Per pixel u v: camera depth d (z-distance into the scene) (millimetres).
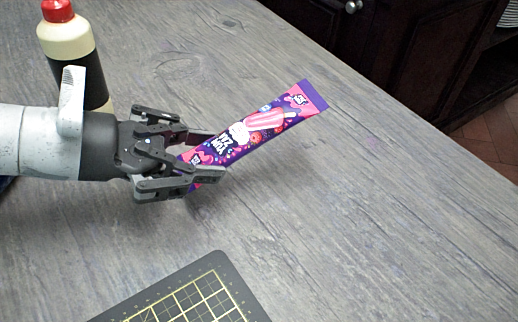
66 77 365
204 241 469
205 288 426
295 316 414
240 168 555
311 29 1125
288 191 531
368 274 453
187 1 906
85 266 438
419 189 549
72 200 498
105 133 385
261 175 548
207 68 722
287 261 458
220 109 642
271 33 827
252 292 429
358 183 549
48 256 443
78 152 373
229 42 791
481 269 467
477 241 495
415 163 584
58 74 515
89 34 502
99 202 499
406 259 470
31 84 656
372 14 926
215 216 495
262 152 580
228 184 533
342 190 539
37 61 703
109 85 668
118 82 675
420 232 499
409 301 433
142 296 415
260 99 668
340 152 590
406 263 466
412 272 458
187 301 414
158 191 395
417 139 622
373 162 580
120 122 440
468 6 1081
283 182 542
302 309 419
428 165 583
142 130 429
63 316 399
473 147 1661
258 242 473
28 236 459
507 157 1632
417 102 1319
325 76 729
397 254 474
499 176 577
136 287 425
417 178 563
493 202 541
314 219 502
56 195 502
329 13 1022
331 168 566
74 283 423
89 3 868
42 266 434
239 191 526
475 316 426
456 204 535
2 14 811
